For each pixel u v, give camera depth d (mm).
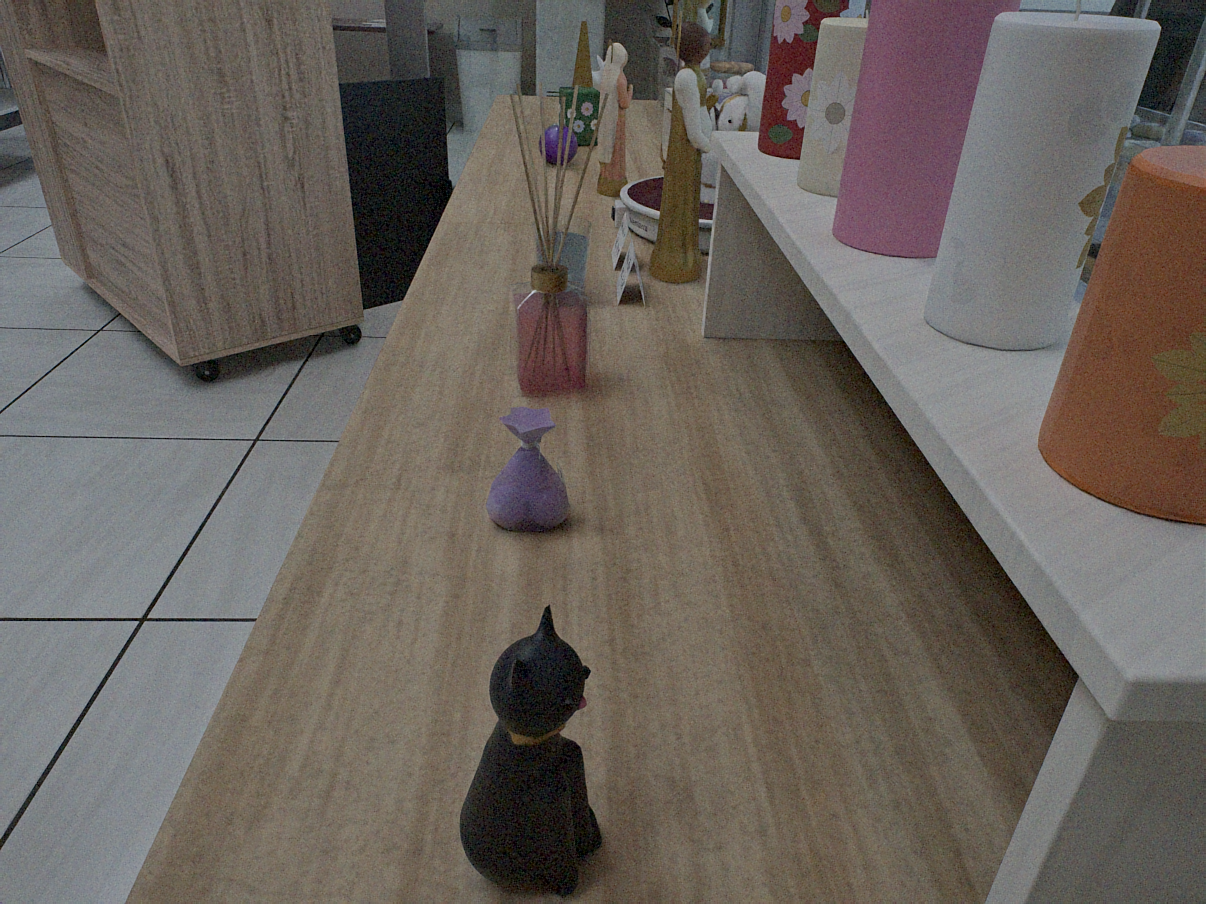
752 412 771
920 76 459
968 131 376
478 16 4275
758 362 865
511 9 4266
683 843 397
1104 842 262
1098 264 278
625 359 858
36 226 2689
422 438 707
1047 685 494
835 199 619
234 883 373
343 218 1852
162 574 1283
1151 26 332
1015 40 343
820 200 615
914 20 450
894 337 399
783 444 723
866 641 519
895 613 542
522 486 589
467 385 794
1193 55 1379
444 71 4392
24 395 1744
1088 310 281
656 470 679
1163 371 258
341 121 1767
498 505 588
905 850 399
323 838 392
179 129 1575
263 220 1740
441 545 584
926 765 442
